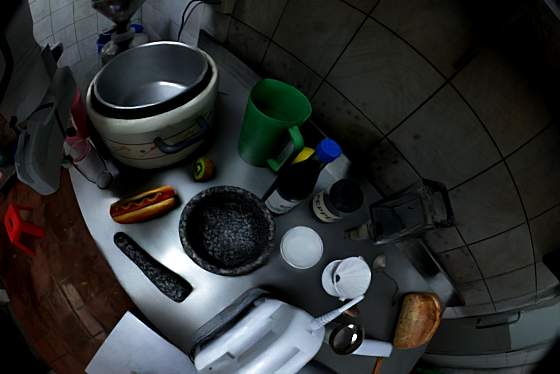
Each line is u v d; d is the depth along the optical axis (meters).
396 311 0.431
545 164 0.155
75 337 0.331
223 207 0.381
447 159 0.343
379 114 0.409
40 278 0.387
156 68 0.395
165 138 0.312
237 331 0.208
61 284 0.492
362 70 0.376
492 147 0.253
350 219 0.530
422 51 0.267
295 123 0.359
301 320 0.186
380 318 0.408
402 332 0.356
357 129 0.470
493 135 0.242
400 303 0.448
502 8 0.062
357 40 0.340
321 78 0.456
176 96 0.285
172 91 0.440
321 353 0.321
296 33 0.417
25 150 0.078
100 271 0.706
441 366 0.809
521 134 0.189
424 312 0.364
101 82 0.256
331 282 0.407
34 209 0.566
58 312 0.356
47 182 0.116
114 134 0.252
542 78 0.084
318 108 0.514
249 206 0.374
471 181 0.318
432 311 0.360
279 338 0.162
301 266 0.402
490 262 0.327
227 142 0.510
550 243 0.148
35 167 0.093
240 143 0.465
